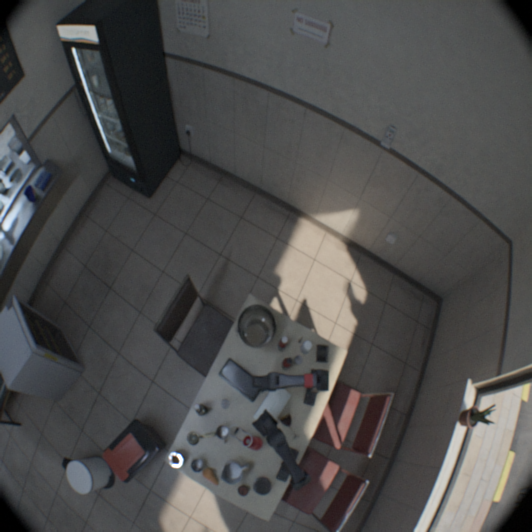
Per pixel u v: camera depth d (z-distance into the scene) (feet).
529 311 4.236
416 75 4.601
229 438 5.508
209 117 8.623
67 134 7.447
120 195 10.170
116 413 7.597
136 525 6.340
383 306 9.289
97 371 7.977
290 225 10.098
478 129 4.523
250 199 10.362
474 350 5.983
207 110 8.418
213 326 7.241
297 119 7.136
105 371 8.009
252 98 7.288
